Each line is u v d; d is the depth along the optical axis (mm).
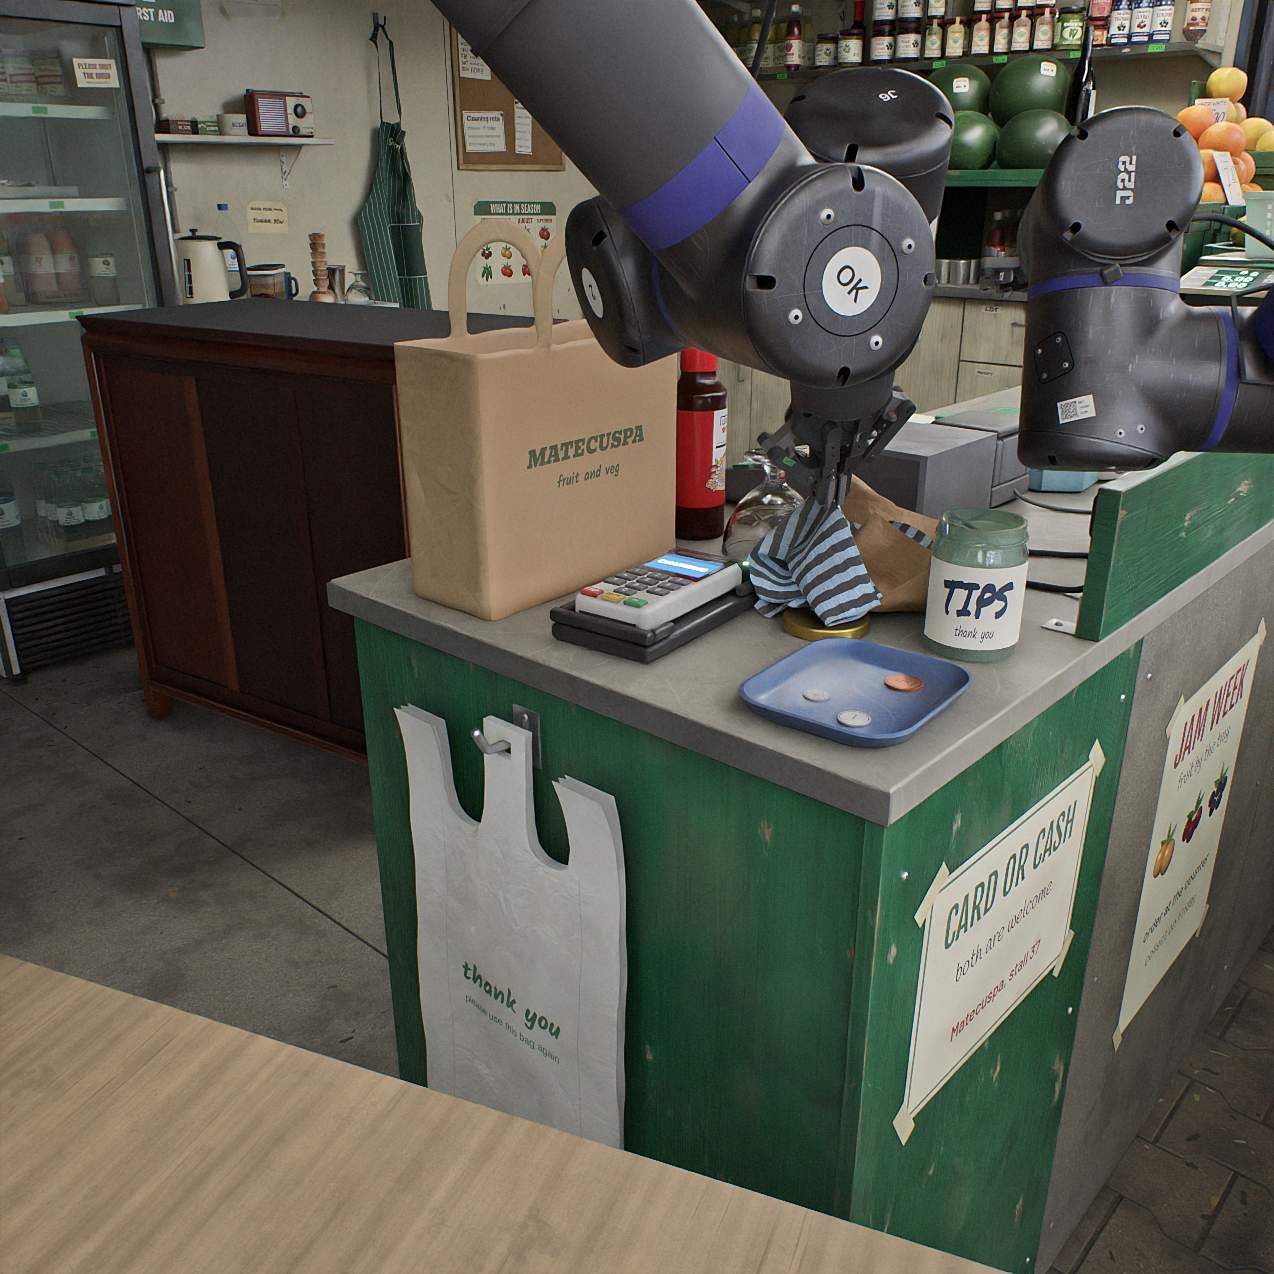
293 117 3675
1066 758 940
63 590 2980
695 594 933
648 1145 994
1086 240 759
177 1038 609
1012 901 927
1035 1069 1101
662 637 882
